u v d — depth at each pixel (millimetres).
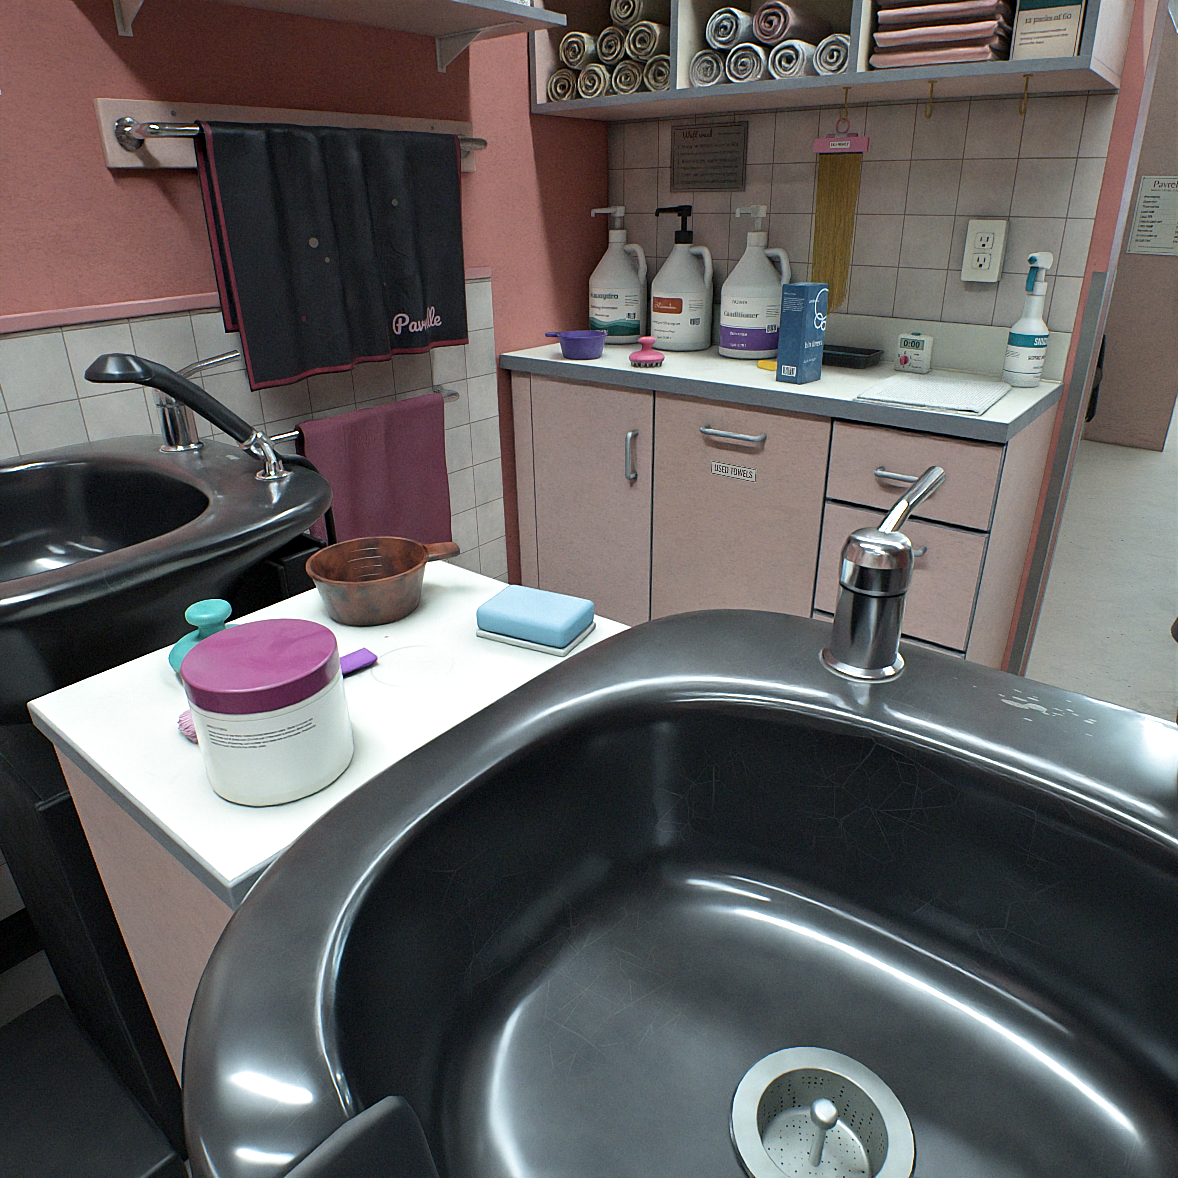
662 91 1701
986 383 1621
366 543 880
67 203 1247
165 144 1319
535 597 797
